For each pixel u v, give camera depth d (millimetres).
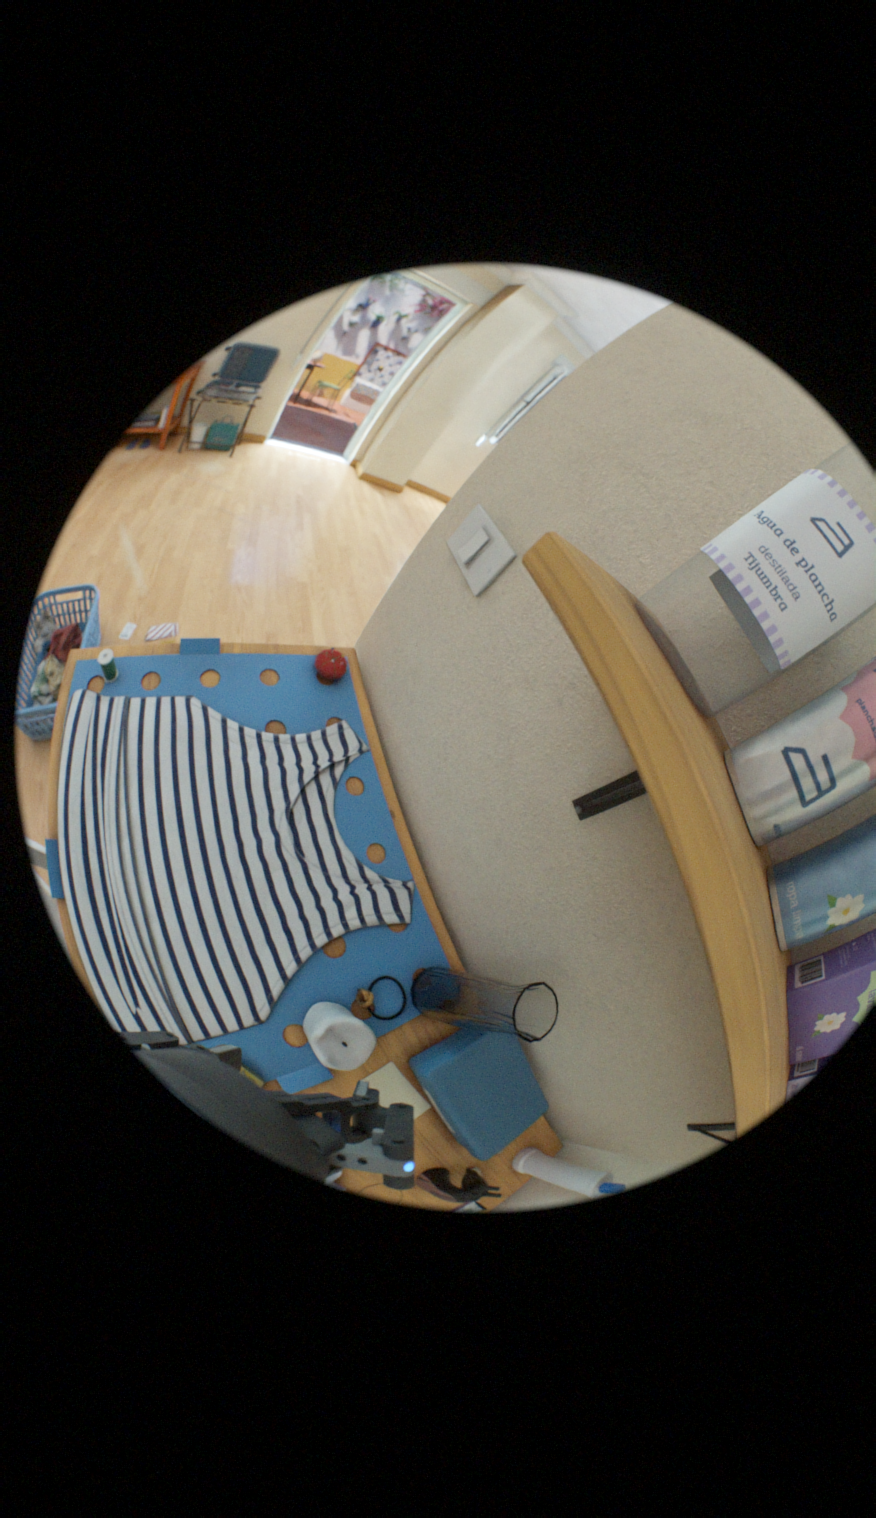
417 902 448
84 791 182
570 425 267
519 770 368
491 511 364
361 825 452
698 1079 192
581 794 315
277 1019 245
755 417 131
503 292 1028
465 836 440
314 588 1615
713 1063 186
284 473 1879
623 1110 253
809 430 97
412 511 2856
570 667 314
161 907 219
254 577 1366
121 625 778
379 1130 61
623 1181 157
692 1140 157
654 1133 205
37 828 318
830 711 104
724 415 152
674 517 220
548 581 131
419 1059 302
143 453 908
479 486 374
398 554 2306
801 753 114
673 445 199
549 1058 353
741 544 113
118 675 268
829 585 85
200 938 236
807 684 165
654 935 260
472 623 402
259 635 1277
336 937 353
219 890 280
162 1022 142
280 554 1544
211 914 259
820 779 104
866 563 66
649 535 239
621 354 192
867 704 85
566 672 317
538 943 362
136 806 243
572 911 327
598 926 304
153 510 974
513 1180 211
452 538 406
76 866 140
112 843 199
